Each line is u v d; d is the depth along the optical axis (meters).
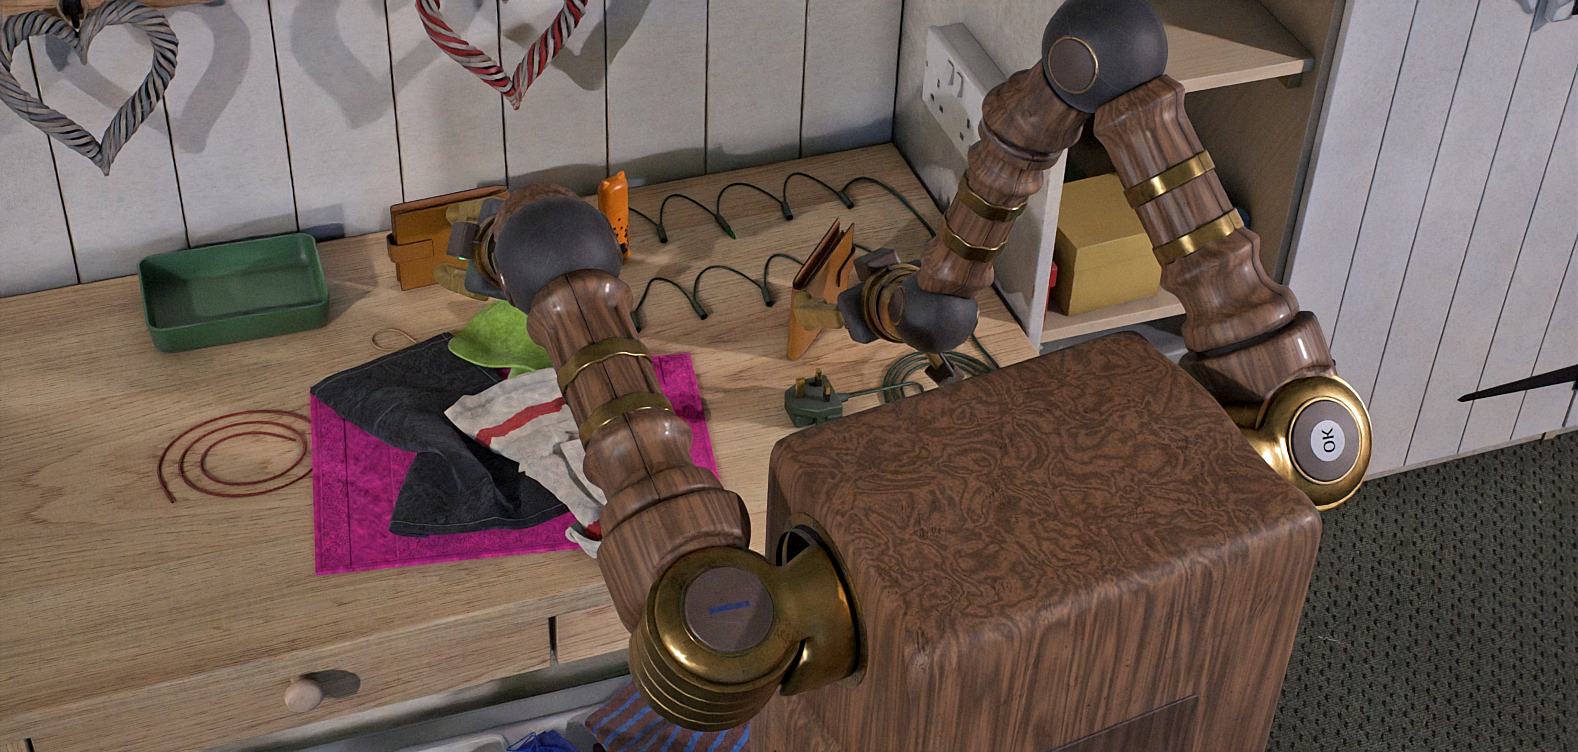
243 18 2.040
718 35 2.241
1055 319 2.736
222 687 1.780
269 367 2.058
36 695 1.740
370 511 1.911
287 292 2.138
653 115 2.274
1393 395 2.995
